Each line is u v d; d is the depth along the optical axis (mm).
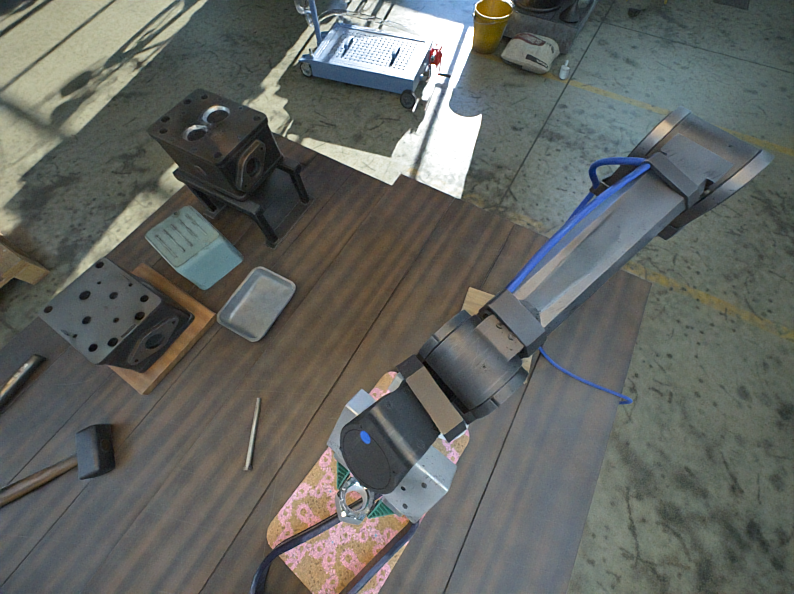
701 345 1479
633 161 245
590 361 605
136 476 585
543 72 2306
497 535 493
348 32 2293
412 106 2167
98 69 2430
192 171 663
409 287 675
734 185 235
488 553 484
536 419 563
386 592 466
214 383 654
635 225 231
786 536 1175
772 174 1911
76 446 571
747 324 1519
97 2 2850
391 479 208
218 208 838
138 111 2219
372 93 2272
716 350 1468
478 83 2306
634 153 270
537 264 241
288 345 624
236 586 471
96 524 555
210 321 695
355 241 725
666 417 1350
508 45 2317
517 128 2104
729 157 235
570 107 2185
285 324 643
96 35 2626
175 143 585
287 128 2129
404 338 628
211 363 671
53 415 631
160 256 784
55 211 1855
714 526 1190
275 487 524
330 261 773
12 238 1778
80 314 584
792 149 1996
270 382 595
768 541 1169
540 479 524
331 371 602
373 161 1994
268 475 531
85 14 2766
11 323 1564
